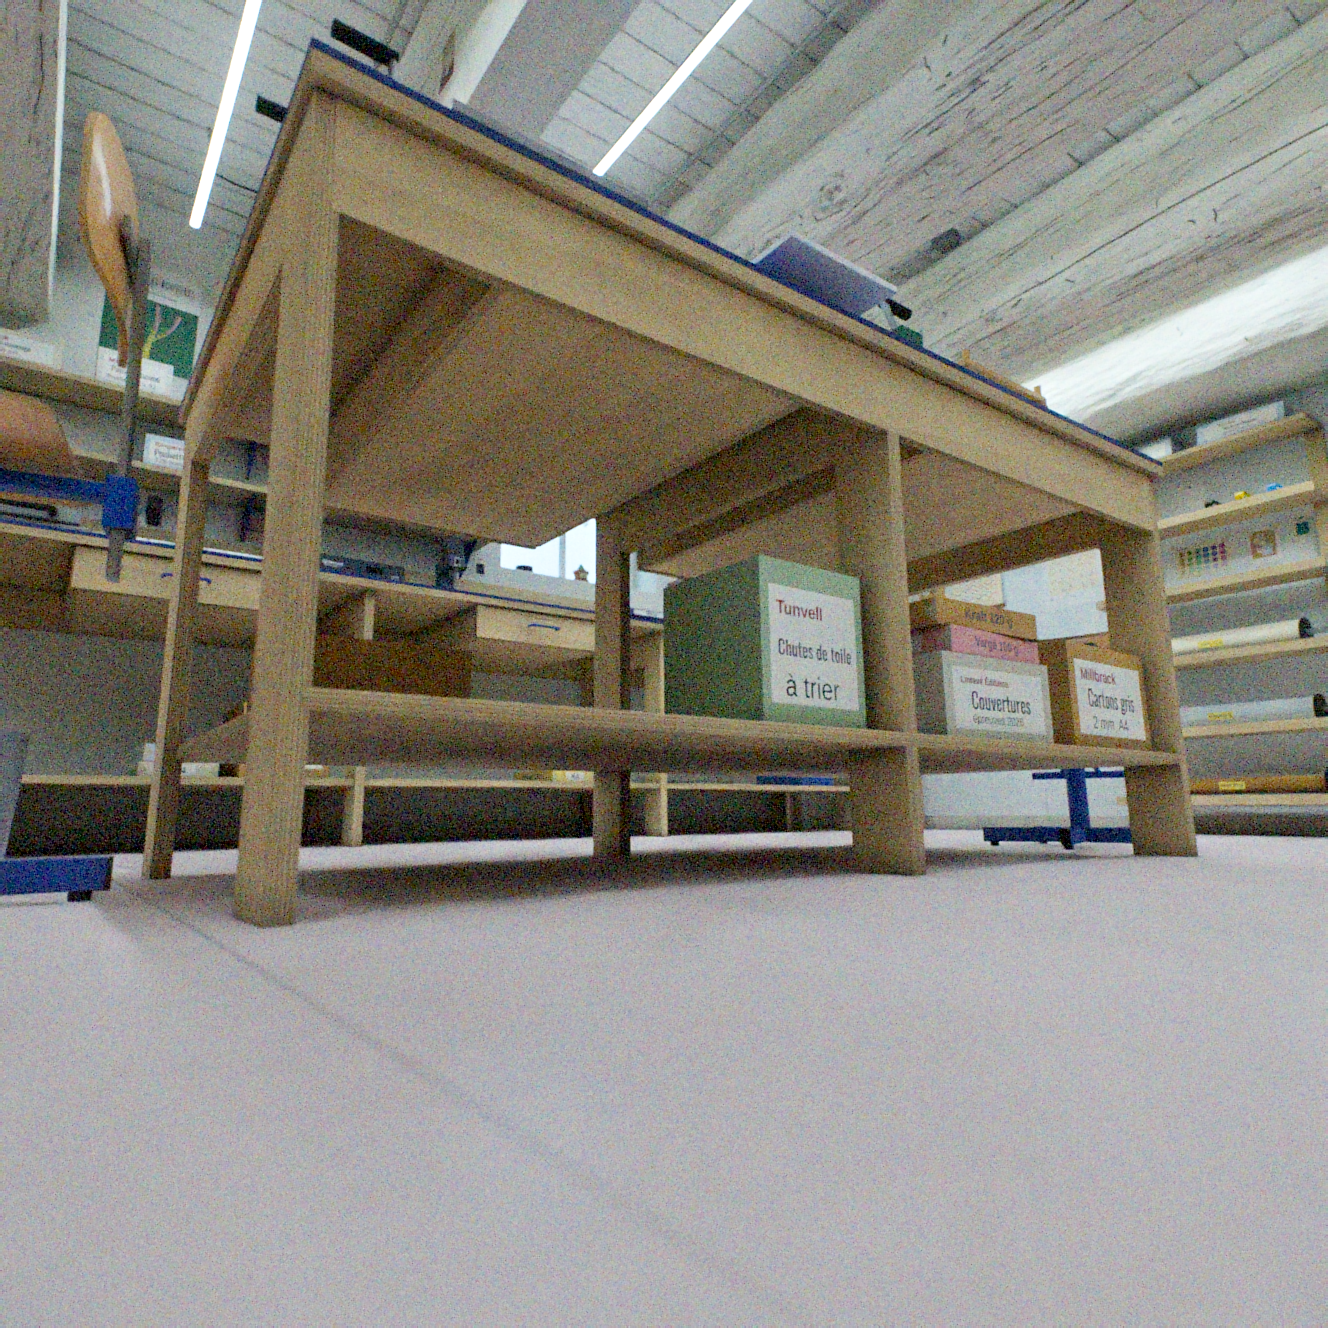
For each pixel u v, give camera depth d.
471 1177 0.234
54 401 3.058
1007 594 4.511
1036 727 1.641
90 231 1.047
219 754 1.375
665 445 1.506
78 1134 0.275
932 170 2.488
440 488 1.697
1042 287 3.234
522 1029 0.391
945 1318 0.169
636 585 4.683
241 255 1.192
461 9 2.287
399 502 1.772
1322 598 3.417
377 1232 0.205
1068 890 1.061
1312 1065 0.338
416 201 0.970
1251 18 2.051
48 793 2.877
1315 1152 0.253
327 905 0.950
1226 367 3.483
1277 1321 0.171
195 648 3.193
